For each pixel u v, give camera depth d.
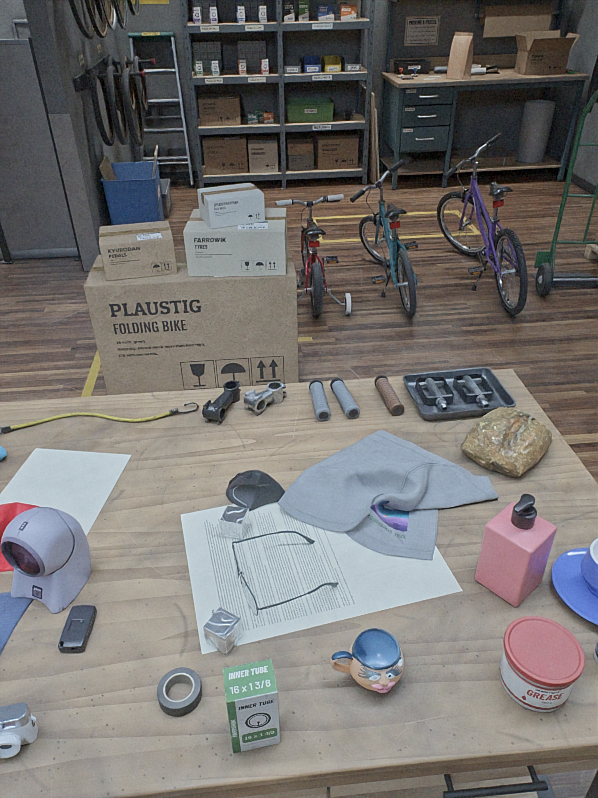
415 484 1.142
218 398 1.411
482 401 1.413
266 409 1.436
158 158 5.886
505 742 0.811
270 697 0.752
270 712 0.770
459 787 1.352
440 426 1.372
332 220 5.191
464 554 1.069
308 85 5.940
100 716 0.847
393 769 0.795
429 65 5.727
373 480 1.189
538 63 5.506
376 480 1.188
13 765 0.798
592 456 2.616
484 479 1.223
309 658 0.911
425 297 3.926
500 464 1.211
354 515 1.139
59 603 0.981
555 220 5.083
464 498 1.163
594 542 0.972
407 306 3.707
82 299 3.977
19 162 4.190
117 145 5.272
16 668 0.908
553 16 5.835
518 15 5.603
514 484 1.213
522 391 1.481
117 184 4.376
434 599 0.993
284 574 1.038
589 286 4.016
